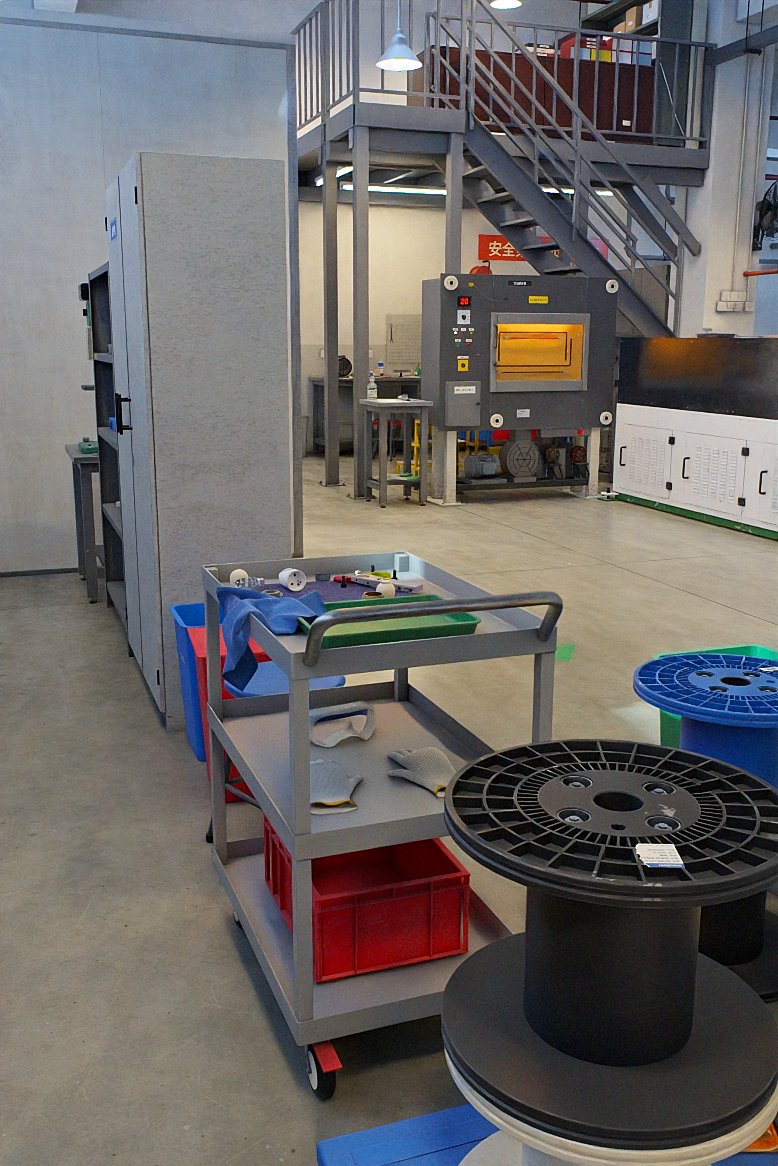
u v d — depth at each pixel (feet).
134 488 12.458
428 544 22.468
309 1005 5.849
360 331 27.964
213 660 7.513
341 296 39.366
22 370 18.665
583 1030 3.989
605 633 15.721
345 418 40.379
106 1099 6.076
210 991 7.083
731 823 3.972
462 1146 5.063
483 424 27.506
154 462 11.226
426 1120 5.230
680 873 3.588
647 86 32.434
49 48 17.776
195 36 18.478
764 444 22.953
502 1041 4.122
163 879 8.545
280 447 11.493
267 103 19.108
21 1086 6.179
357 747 7.177
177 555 11.363
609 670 13.967
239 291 11.011
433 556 21.233
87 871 8.669
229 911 8.071
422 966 6.605
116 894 8.312
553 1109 3.759
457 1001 4.370
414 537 23.253
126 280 11.758
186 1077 6.259
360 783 6.597
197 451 11.206
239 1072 6.303
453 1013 4.292
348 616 5.209
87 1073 6.290
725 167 33.409
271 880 7.537
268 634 5.780
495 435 41.122
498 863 3.702
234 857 7.973
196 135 18.821
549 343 28.086
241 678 6.456
